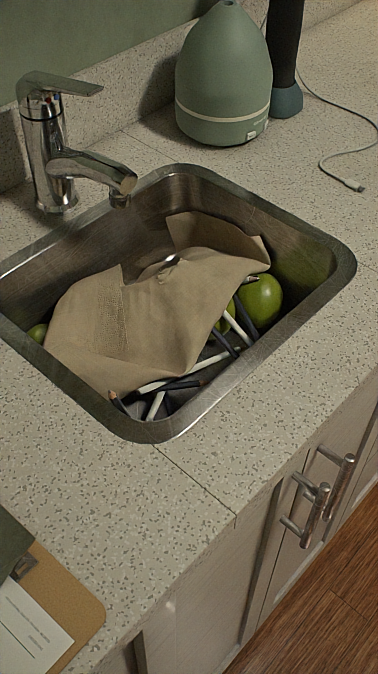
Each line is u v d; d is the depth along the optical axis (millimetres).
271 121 924
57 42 763
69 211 777
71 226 760
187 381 731
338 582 1373
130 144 879
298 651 1281
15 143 777
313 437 590
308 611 1332
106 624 470
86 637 461
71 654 453
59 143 713
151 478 548
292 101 915
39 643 457
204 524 522
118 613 475
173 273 753
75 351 711
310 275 788
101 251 808
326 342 651
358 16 1162
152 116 927
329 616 1326
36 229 759
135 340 750
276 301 807
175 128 907
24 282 734
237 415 592
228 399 603
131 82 869
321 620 1321
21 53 734
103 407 592
